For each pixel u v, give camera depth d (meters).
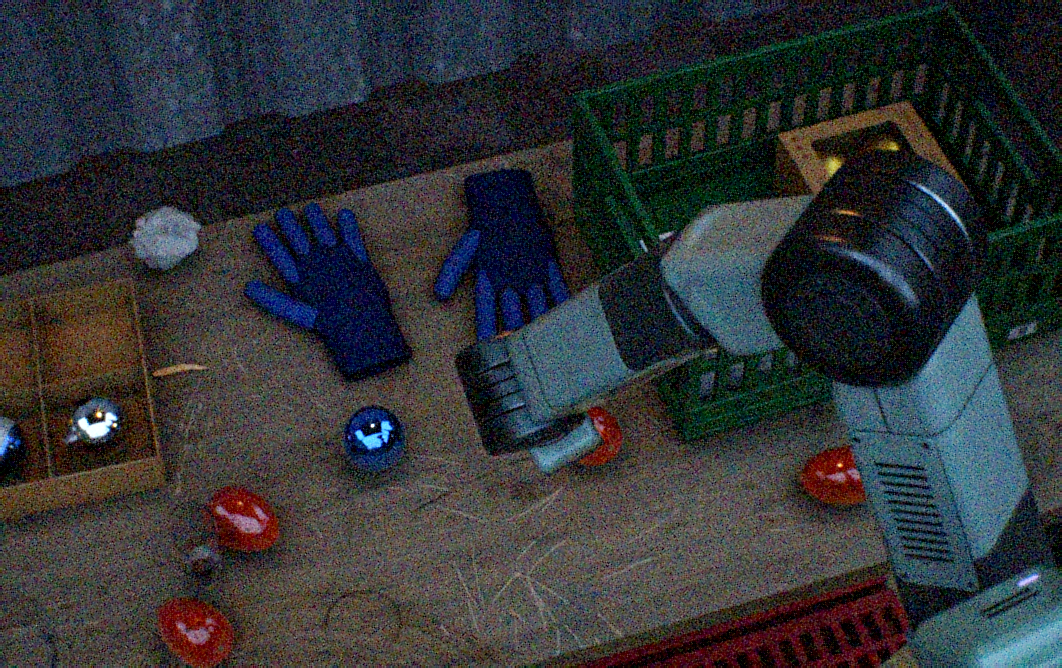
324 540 1.681
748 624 2.317
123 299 1.840
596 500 1.703
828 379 1.739
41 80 1.756
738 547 1.668
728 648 2.293
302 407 1.775
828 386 1.748
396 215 1.927
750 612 1.650
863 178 1.004
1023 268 1.717
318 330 1.816
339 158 3.185
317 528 1.689
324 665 1.601
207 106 1.846
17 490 1.671
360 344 1.798
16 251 3.071
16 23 1.697
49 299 1.813
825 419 1.754
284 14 1.789
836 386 1.042
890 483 1.065
